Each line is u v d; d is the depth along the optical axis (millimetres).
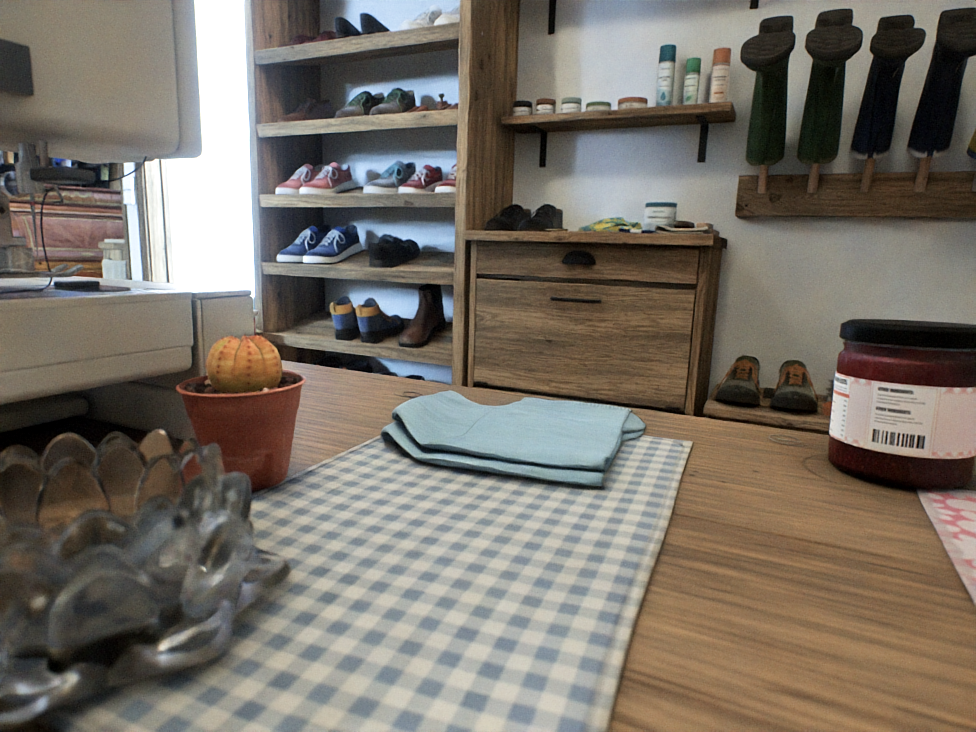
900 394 301
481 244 1960
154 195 3165
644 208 2084
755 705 157
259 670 162
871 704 158
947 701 160
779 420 1631
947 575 226
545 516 262
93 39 264
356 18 2447
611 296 1806
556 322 1892
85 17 261
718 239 1748
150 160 335
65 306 266
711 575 220
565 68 2125
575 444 333
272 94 2337
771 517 271
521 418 365
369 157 2520
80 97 262
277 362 279
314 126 2177
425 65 2350
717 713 154
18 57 235
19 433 354
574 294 1853
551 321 1898
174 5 297
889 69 1541
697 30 1932
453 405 398
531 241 1852
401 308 2566
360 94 2271
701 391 1895
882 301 1831
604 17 2045
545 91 2167
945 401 295
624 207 2112
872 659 176
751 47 1520
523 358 1958
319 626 182
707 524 262
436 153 2387
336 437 365
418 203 2048
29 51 238
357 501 272
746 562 230
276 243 2436
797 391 1644
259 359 271
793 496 296
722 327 2035
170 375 344
